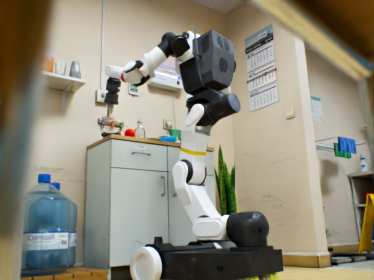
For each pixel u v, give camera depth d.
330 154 4.329
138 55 3.017
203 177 2.164
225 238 1.878
